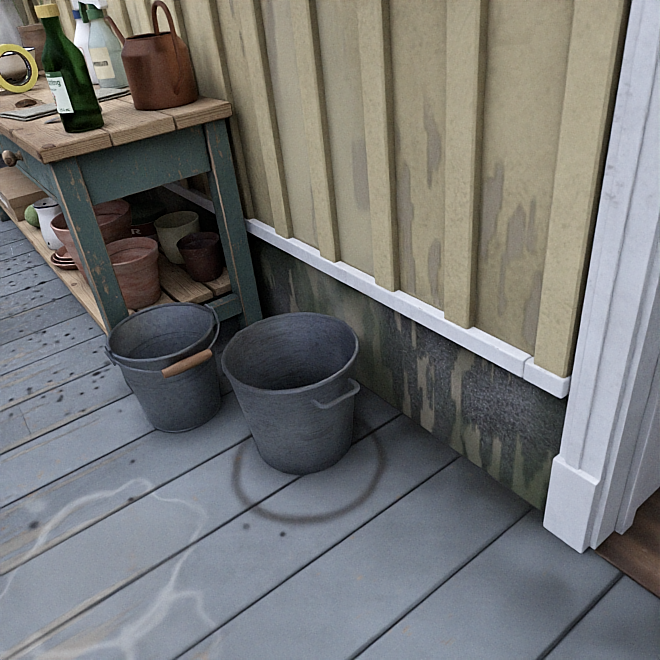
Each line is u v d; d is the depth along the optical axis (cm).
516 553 81.2
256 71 98.7
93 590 83.2
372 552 83.8
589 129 55.1
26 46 179.8
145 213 150.8
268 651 73.3
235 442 106.1
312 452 94.5
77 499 98.3
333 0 78.8
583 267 62.3
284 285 127.3
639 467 74.0
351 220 96.3
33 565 87.9
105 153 101.0
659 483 87.1
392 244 87.9
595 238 59.8
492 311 77.9
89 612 80.4
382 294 94.0
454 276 78.9
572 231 61.1
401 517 88.4
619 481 74.9
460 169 70.3
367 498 92.1
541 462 81.9
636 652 68.6
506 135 64.9
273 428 91.0
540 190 64.2
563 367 69.6
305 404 87.1
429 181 77.7
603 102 53.1
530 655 69.6
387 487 93.6
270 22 92.5
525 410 80.4
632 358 63.2
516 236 69.4
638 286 58.0
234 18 100.7
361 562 82.6
